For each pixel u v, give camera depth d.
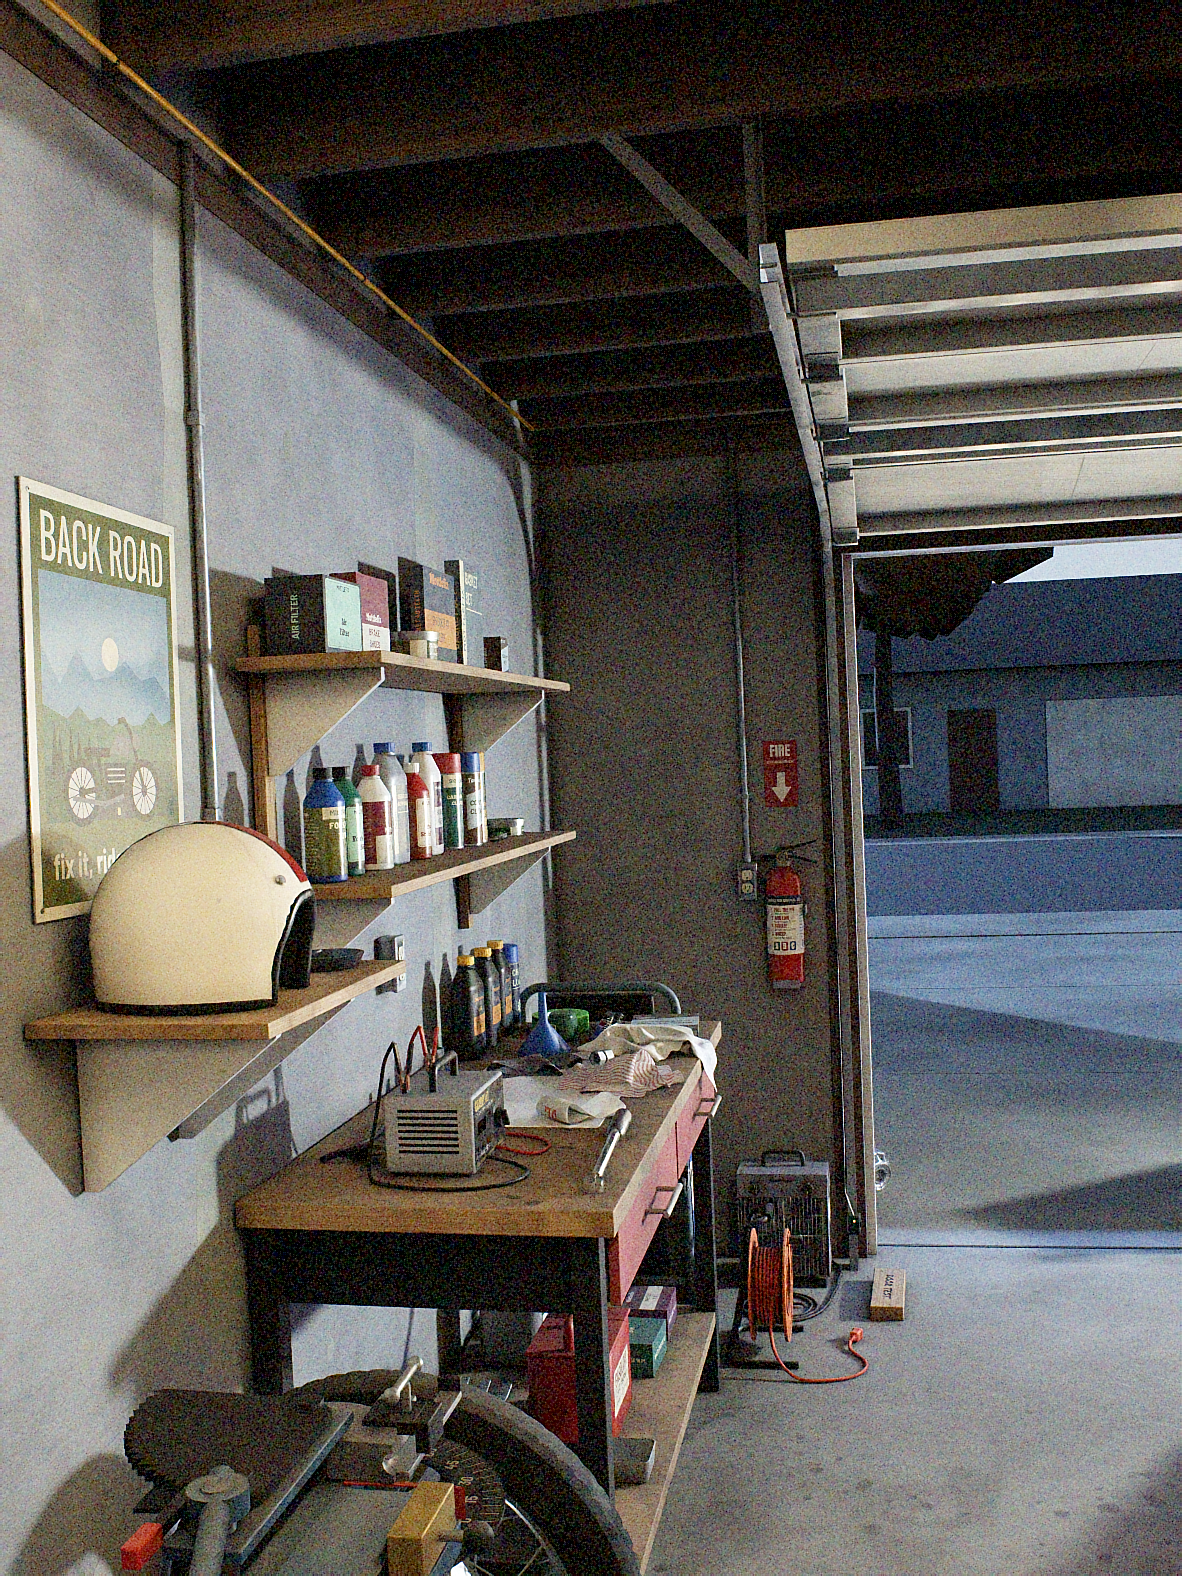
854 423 3.205
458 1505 1.283
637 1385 3.166
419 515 3.361
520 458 4.363
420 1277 2.290
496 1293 2.267
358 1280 2.310
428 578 3.005
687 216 2.243
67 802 1.842
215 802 2.230
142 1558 1.070
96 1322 1.865
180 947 1.735
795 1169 4.294
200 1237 2.161
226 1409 1.310
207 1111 2.090
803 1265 4.332
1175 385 3.053
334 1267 2.317
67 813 1.841
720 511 4.487
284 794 2.540
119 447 2.015
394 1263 2.298
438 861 2.744
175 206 2.200
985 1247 4.499
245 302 2.447
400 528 3.222
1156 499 4.076
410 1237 2.291
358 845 2.477
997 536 4.328
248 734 2.403
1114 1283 4.144
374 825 2.573
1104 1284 4.141
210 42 1.956
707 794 4.517
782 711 4.467
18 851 1.743
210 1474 1.142
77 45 1.928
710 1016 4.533
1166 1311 3.920
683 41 2.236
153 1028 1.698
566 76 2.273
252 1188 2.346
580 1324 2.196
